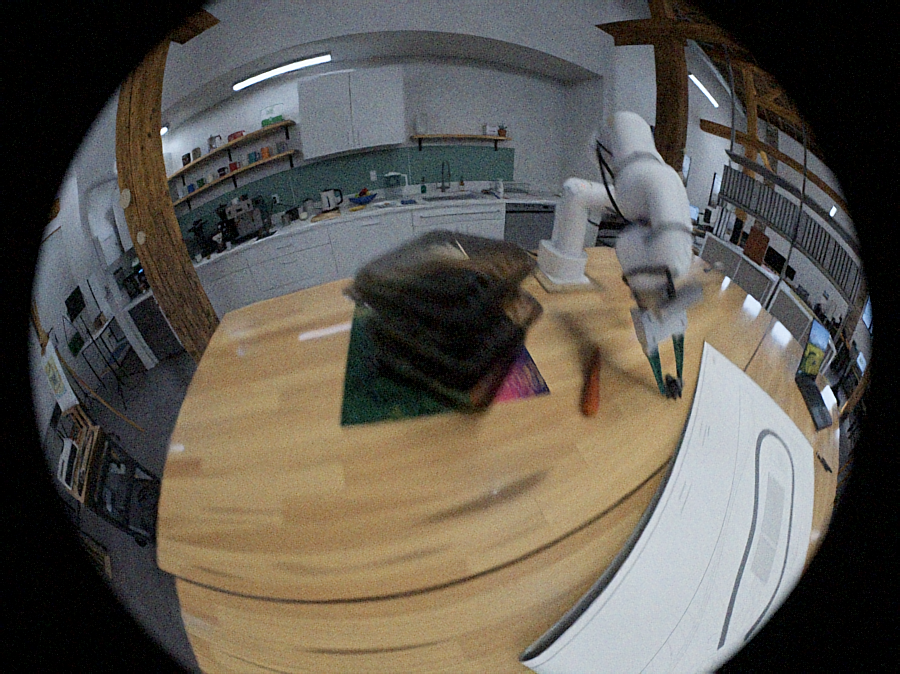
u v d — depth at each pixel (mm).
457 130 2069
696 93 1702
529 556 226
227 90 829
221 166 1435
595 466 302
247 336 533
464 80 1676
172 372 1677
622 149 257
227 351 492
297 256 1892
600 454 315
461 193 2452
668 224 219
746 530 124
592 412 349
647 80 1764
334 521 255
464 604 184
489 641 144
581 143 2113
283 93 1238
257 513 242
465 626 162
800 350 417
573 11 968
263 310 619
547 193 2645
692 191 3596
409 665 118
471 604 184
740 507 160
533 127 2186
